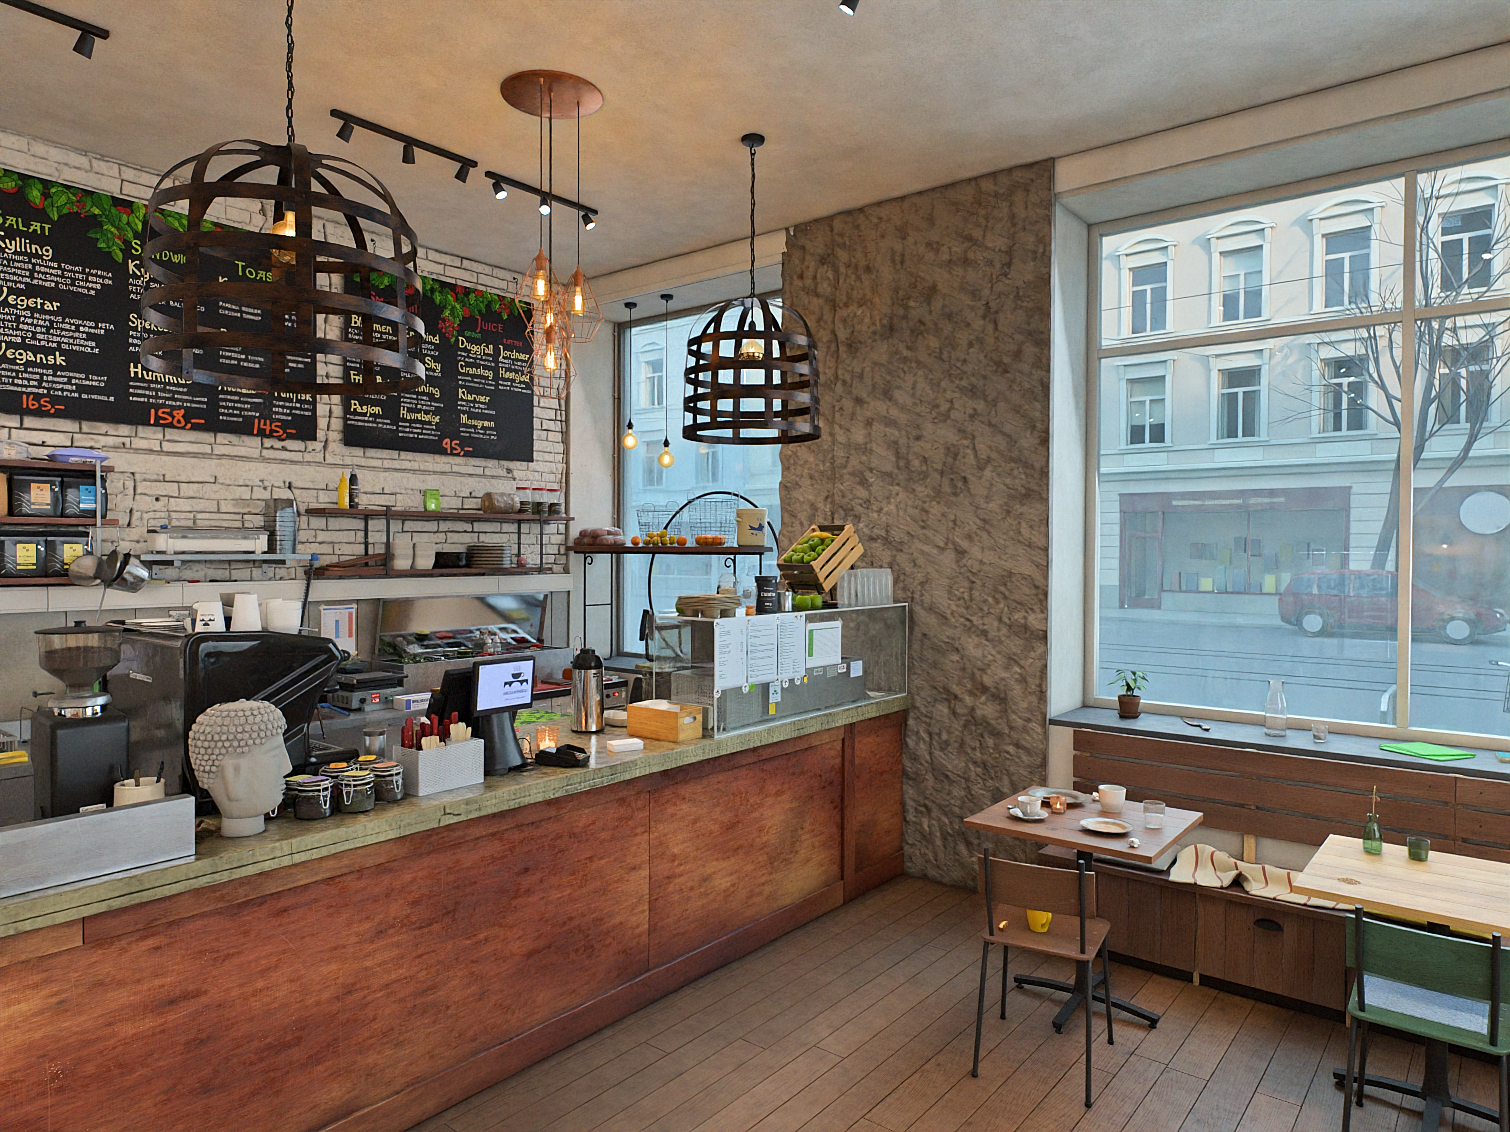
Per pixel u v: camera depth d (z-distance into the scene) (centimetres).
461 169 477.2
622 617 749.4
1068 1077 326.9
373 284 586.7
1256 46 370.0
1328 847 339.0
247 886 257.4
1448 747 413.6
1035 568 481.6
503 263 656.8
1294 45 369.2
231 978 256.2
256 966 261.2
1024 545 485.1
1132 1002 381.4
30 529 458.4
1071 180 471.4
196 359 509.5
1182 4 341.7
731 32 361.4
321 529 569.7
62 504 449.0
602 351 735.0
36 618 459.6
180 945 246.3
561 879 343.7
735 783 418.9
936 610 517.4
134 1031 238.4
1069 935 332.7
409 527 613.7
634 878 372.0
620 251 629.0
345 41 369.3
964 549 505.9
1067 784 474.9
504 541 669.4
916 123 438.0
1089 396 516.3
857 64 384.9
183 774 280.2
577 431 716.7
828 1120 301.7
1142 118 432.0
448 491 634.9
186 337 249.9
